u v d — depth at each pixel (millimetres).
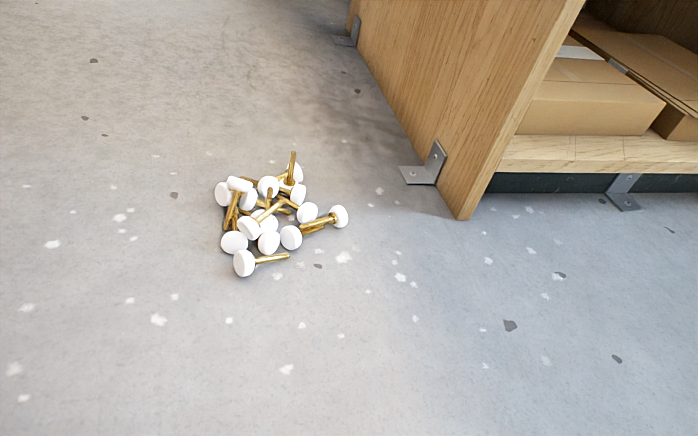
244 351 372
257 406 343
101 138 526
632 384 431
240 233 434
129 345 358
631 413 408
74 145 508
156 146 536
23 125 515
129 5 784
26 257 396
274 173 546
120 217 448
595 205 640
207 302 398
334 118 668
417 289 459
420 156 635
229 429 328
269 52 777
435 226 537
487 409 380
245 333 384
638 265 562
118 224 441
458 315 446
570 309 484
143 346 359
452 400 379
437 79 590
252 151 569
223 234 459
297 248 466
